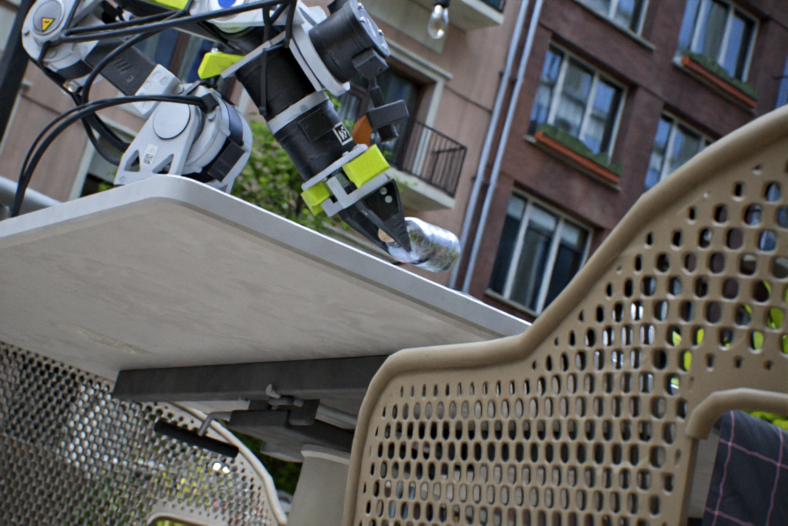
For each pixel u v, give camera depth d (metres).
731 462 1.286
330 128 1.387
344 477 1.539
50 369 2.420
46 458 2.367
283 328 1.346
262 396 1.512
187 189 1.072
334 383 1.391
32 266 1.373
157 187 1.080
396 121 1.431
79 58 1.523
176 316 1.417
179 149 1.393
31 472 2.337
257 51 1.389
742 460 1.292
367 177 1.342
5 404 2.345
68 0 1.518
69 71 1.535
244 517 2.374
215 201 1.080
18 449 2.336
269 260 1.137
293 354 1.443
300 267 1.132
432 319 1.178
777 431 1.322
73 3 1.505
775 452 1.312
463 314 1.176
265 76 1.390
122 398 1.773
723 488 1.279
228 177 1.436
